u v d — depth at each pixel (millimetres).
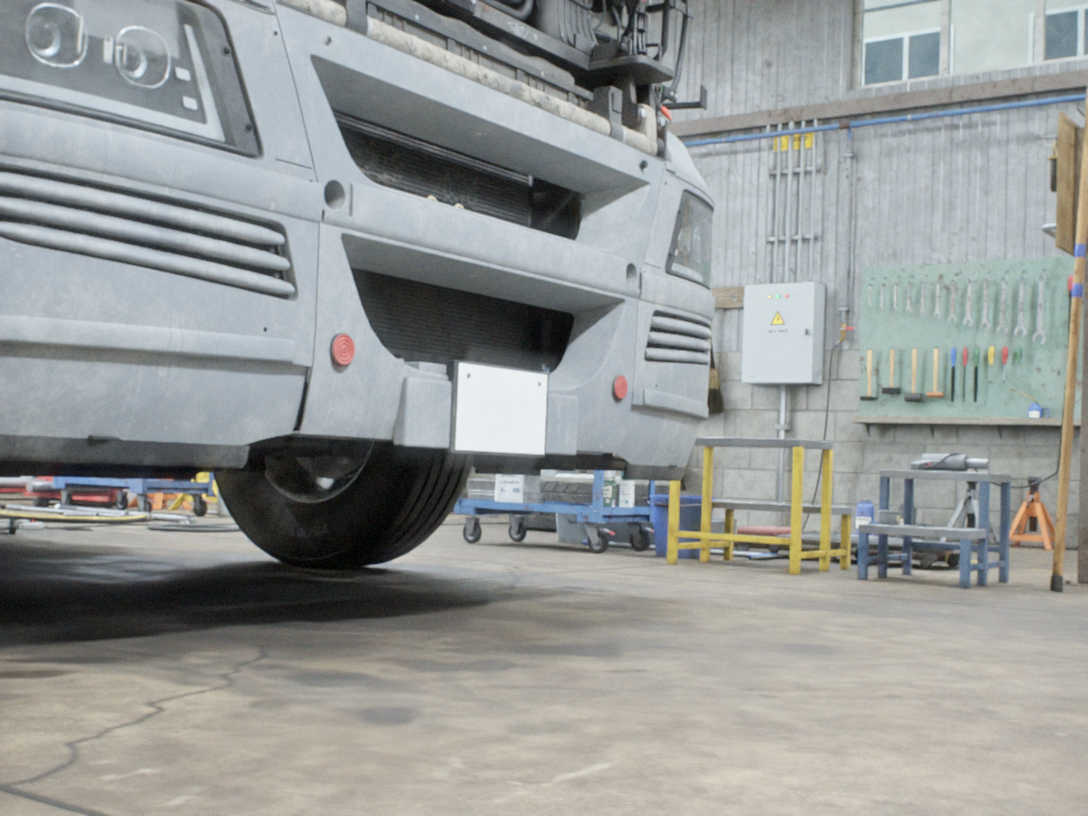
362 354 2550
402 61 2642
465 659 2490
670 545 5318
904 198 8662
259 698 2003
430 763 1612
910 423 8469
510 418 2901
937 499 8429
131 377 2195
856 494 8732
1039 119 8213
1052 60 8280
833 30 9016
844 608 3771
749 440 5148
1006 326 8153
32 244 2087
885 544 5033
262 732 1756
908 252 8634
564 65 3420
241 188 2304
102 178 2137
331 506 4361
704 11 9582
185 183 2226
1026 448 8139
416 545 4469
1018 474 8157
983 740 1896
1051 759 1781
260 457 4230
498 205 3278
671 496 5328
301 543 4415
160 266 2201
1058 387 8011
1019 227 8245
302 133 2418
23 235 2058
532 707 2017
